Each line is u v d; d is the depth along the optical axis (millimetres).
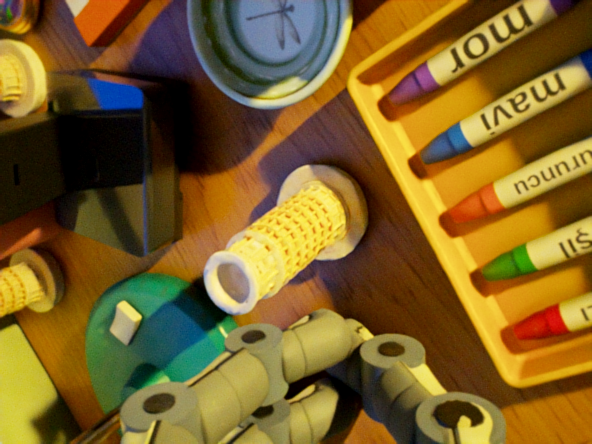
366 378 161
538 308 280
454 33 266
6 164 307
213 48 317
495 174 274
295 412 163
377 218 314
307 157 325
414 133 288
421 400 140
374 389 155
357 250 325
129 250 349
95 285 443
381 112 287
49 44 400
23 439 471
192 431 126
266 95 306
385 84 288
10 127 314
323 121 314
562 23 244
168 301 378
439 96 277
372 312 330
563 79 237
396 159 277
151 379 387
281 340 153
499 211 267
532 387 296
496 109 253
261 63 313
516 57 256
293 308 357
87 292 450
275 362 151
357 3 289
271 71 311
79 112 344
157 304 382
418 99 275
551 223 267
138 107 315
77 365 481
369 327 334
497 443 124
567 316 261
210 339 368
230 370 142
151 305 385
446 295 306
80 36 384
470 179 280
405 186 274
